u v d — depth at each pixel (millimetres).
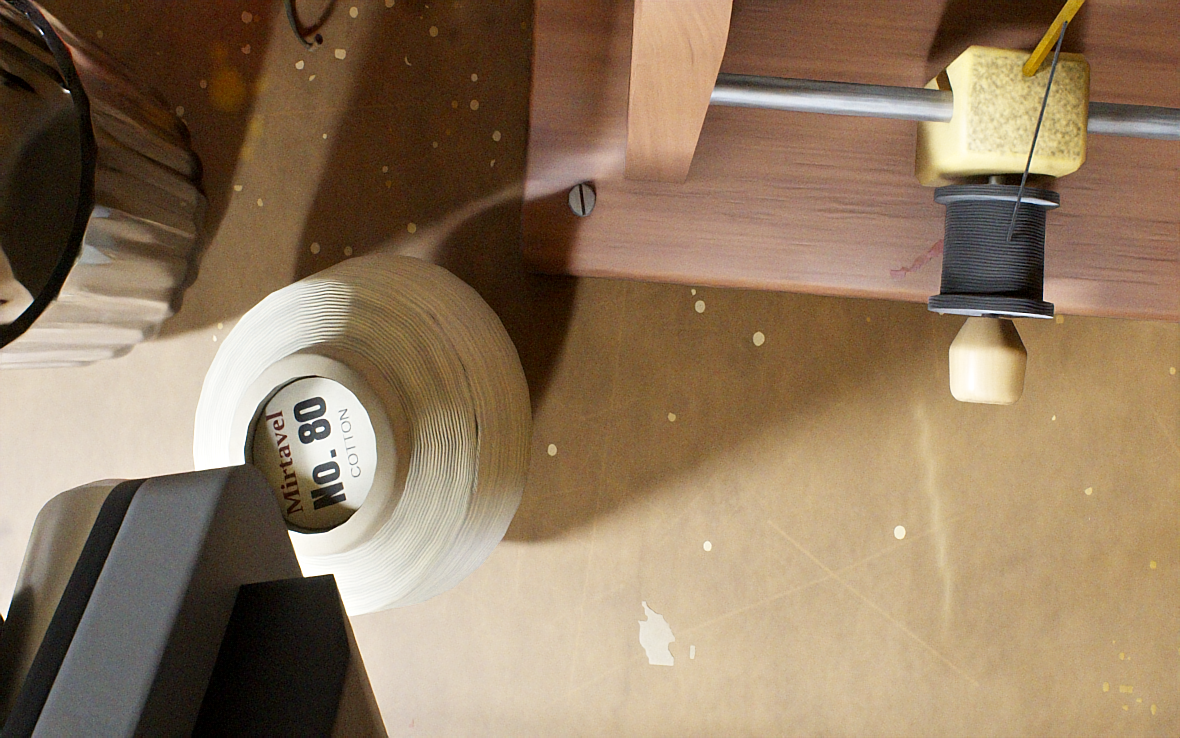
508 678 377
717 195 359
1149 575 378
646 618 377
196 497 73
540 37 358
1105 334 378
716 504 377
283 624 71
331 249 376
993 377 324
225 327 376
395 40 376
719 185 359
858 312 377
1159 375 378
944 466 378
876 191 359
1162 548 378
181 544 71
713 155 359
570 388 377
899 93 319
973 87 312
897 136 359
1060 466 378
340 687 68
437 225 376
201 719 68
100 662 66
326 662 69
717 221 359
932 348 377
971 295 321
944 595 378
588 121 358
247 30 375
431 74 376
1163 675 378
